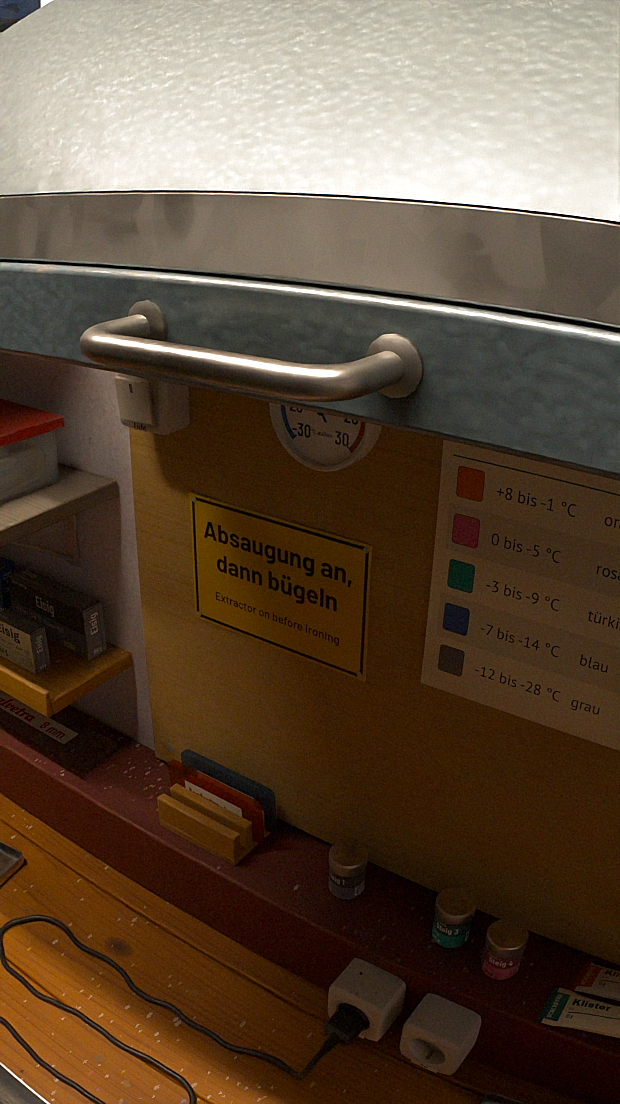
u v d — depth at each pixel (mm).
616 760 695
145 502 915
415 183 238
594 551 644
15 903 966
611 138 216
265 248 270
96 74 339
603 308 217
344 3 286
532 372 231
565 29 237
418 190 237
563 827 749
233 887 893
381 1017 761
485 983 764
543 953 794
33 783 1073
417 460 709
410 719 809
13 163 339
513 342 231
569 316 223
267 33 298
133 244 301
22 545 973
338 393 231
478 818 803
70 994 849
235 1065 780
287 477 793
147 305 298
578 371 223
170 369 253
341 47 276
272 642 874
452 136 239
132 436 892
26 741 1093
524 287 227
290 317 269
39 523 874
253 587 863
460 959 793
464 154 235
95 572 1042
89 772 1045
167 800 944
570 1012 712
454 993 757
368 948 809
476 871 828
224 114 287
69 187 311
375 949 807
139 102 314
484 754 773
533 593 686
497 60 243
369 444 712
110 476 965
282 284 270
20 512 869
